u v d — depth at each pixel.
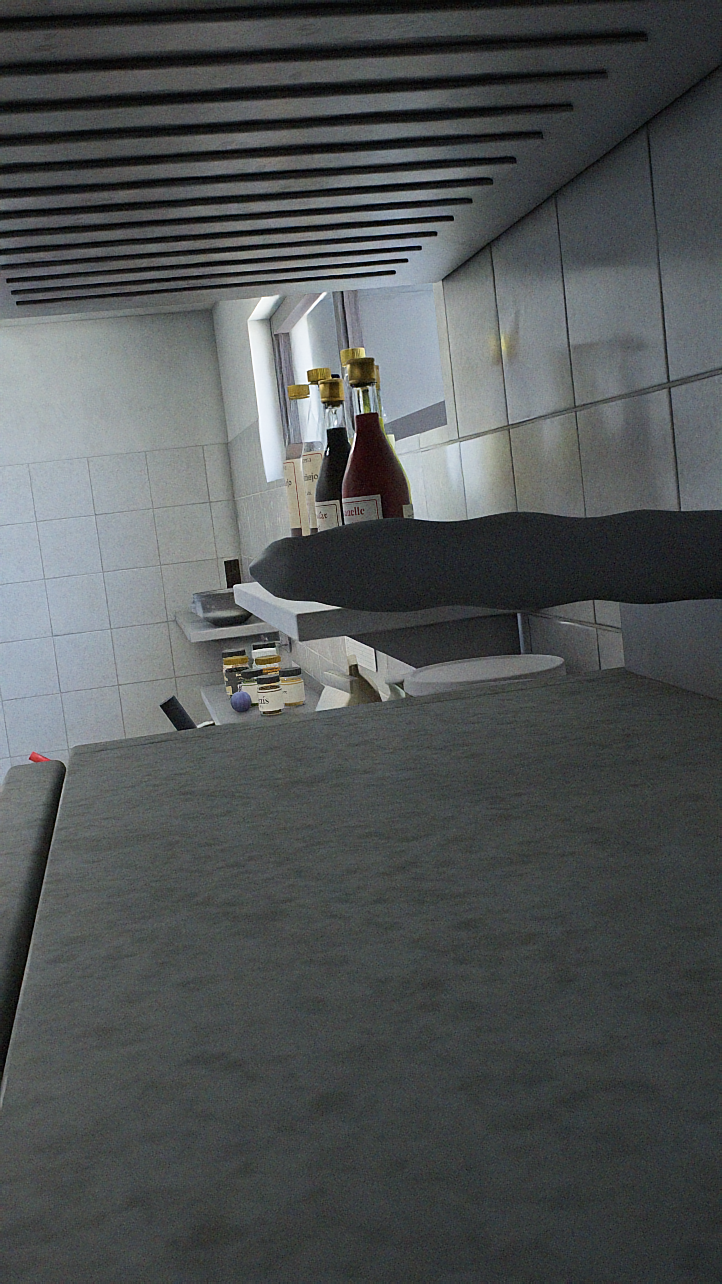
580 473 1.181
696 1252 0.105
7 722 4.465
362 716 0.387
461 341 1.502
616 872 0.207
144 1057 0.156
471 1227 0.112
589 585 0.273
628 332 1.034
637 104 0.894
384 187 1.043
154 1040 0.161
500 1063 0.144
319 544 0.265
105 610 4.495
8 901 0.242
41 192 0.933
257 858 0.241
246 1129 0.135
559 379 1.201
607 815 0.243
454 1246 0.110
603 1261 0.105
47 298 1.331
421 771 0.300
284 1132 0.133
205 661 4.577
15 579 4.427
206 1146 0.132
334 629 1.304
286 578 0.264
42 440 4.408
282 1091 0.143
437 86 0.793
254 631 3.681
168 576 4.526
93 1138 0.137
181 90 0.757
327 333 2.817
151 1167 0.129
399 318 2.149
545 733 0.328
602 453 1.122
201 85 0.734
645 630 0.392
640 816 0.239
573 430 1.184
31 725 4.481
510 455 1.378
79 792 0.322
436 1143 0.128
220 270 1.288
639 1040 0.145
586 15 0.694
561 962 0.172
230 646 3.751
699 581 0.277
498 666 1.190
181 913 0.212
